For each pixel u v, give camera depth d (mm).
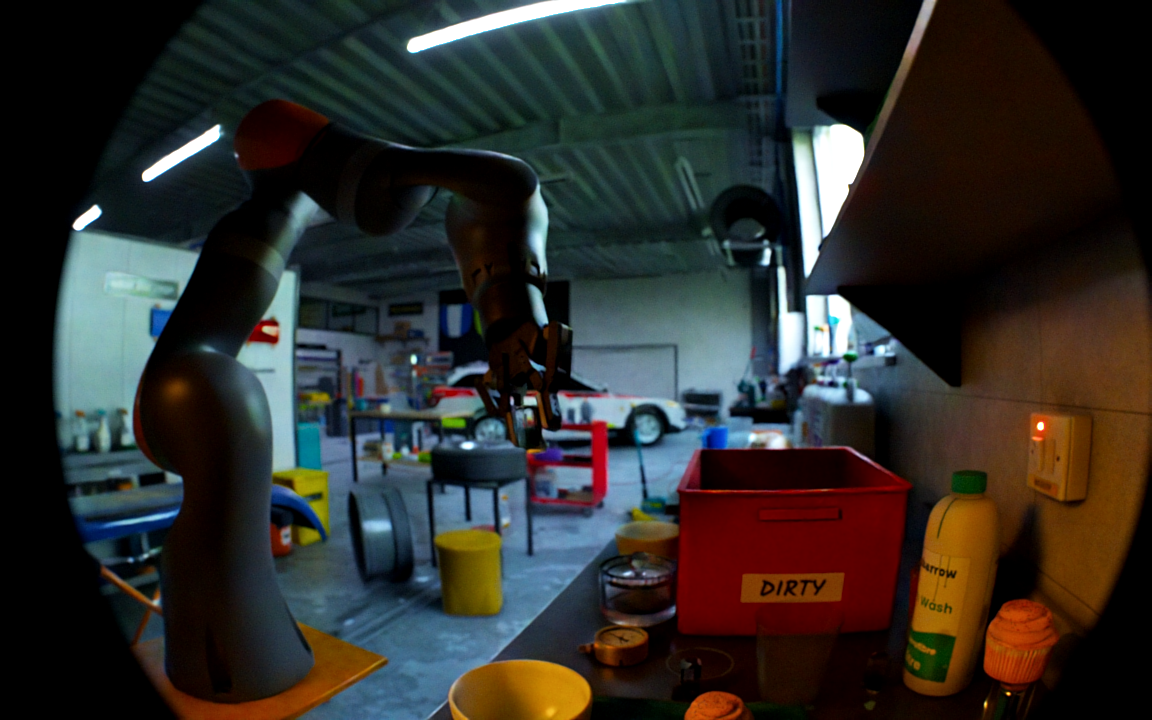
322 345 12818
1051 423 428
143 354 2483
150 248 2485
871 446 1307
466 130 4992
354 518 3158
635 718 455
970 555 408
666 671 553
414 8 2857
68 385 1929
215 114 3751
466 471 3160
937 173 334
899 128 274
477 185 587
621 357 13270
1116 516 326
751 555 627
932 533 448
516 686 443
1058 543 431
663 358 12993
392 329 15121
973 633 404
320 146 620
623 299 13263
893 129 277
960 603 409
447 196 5928
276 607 574
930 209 419
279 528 1967
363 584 2865
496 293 585
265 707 476
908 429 1132
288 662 548
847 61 717
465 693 407
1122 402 333
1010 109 219
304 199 718
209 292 564
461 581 2555
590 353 13481
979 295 698
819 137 3422
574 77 4038
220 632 487
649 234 8715
